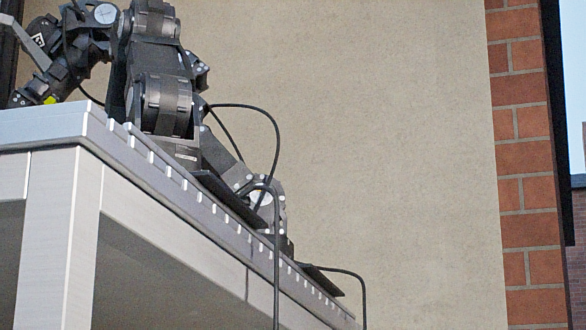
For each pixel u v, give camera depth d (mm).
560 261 1835
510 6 2041
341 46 2128
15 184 763
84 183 761
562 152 5724
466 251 1894
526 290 1835
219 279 1036
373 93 2067
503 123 1959
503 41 2019
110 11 1567
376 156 2016
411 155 1994
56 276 725
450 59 2041
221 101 2170
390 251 1939
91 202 770
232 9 2244
